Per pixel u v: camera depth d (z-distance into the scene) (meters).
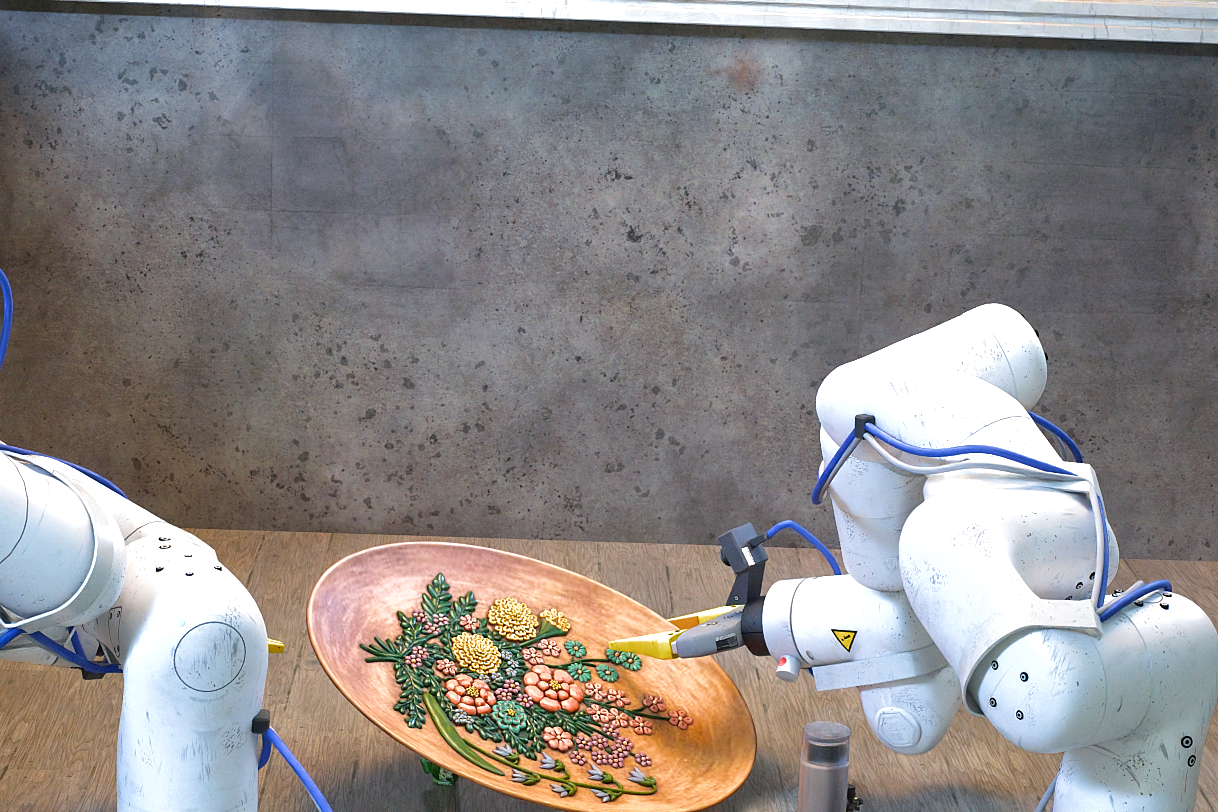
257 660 1.869
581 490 3.120
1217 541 3.149
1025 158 3.043
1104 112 3.033
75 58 2.997
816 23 2.965
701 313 3.076
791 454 3.115
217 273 3.054
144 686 1.849
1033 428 1.992
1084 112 3.033
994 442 1.971
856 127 3.031
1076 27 2.972
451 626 2.400
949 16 2.975
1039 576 1.904
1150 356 3.098
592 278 3.064
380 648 2.342
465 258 3.056
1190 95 3.031
